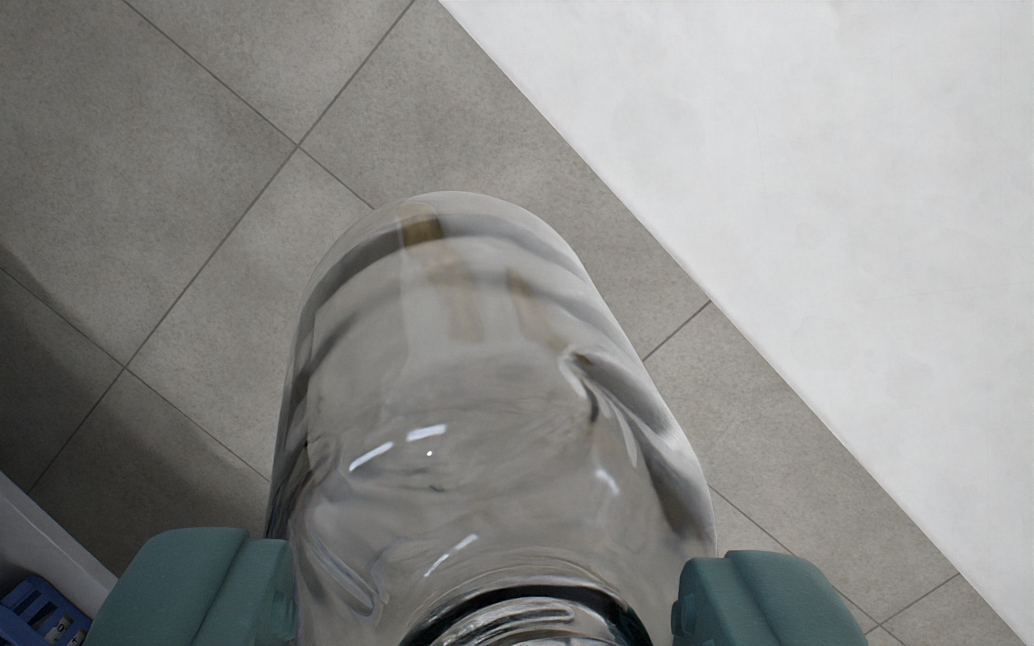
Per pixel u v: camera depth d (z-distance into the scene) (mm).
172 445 1688
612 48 469
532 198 1404
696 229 495
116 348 1633
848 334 501
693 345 1445
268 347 1578
